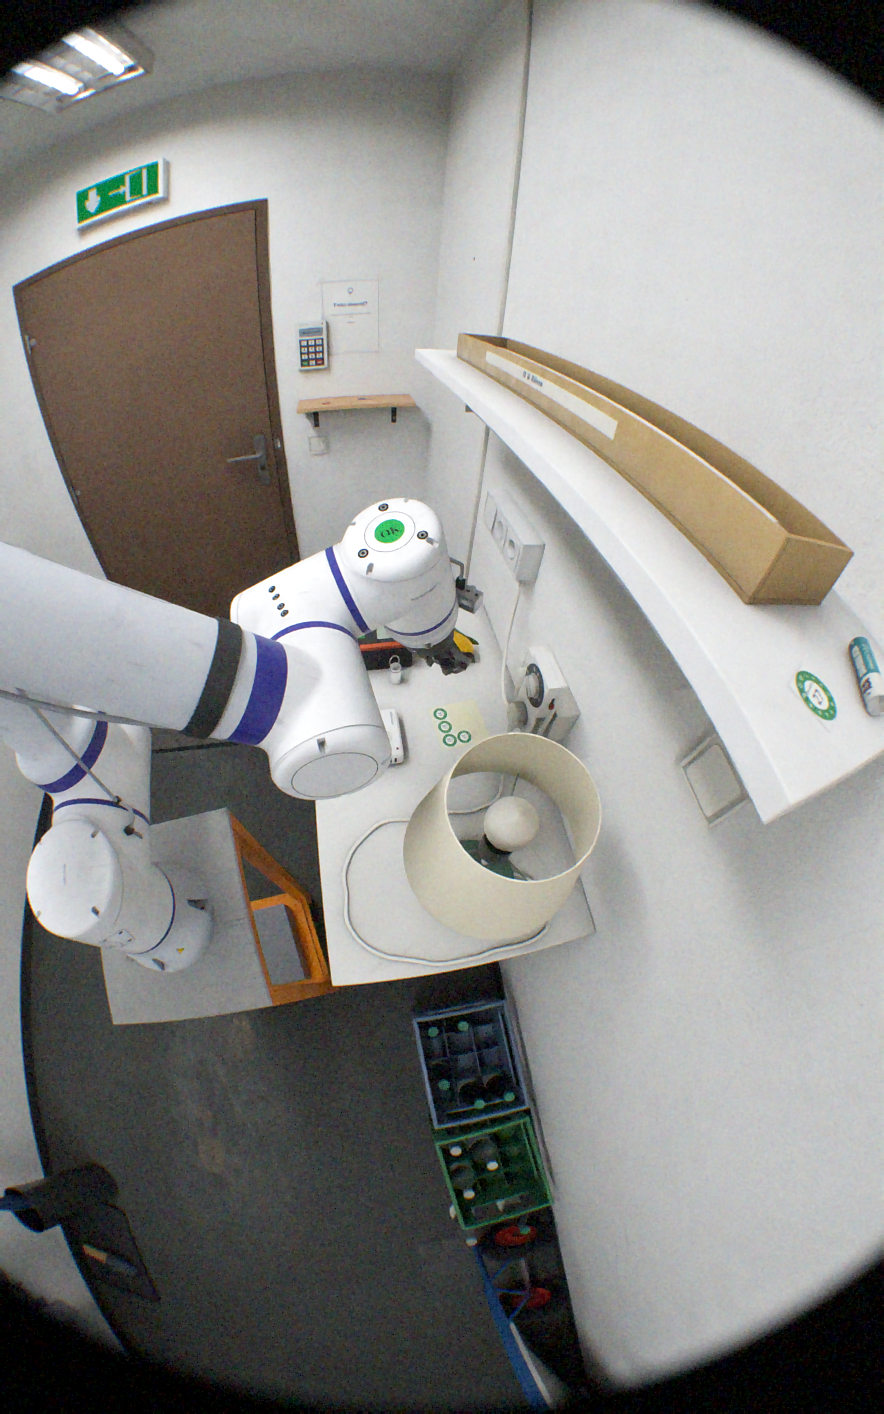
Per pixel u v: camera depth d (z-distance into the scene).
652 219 0.225
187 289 0.851
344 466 1.564
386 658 0.917
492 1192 0.656
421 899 0.456
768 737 0.124
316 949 1.184
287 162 0.569
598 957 0.595
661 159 0.152
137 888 0.420
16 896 1.078
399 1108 0.936
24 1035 0.758
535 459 0.280
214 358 1.086
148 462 1.316
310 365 1.190
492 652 0.996
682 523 0.212
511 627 0.855
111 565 1.619
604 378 0.355
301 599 0.378
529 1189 0.627
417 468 1.628
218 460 1.404
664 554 0.195
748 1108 0.202
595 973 0.601
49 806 1.468
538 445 0.283
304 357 1.159
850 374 0.133
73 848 0.382
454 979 1.254
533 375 0.350
